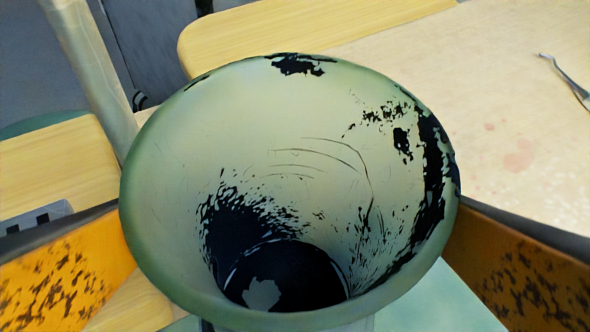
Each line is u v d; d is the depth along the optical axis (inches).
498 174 8.43
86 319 2.77
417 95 9.69
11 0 65.55
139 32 39.46
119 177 7.40
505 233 2.74
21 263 2.12
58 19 3.08
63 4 3.00
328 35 10.96
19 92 54.19
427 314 6.67
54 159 7.61
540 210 7.96
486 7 11.81
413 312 6.68
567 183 8.35
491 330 6.56
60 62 57.75
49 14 3.04
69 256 2.56
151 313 5.89
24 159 7.62
